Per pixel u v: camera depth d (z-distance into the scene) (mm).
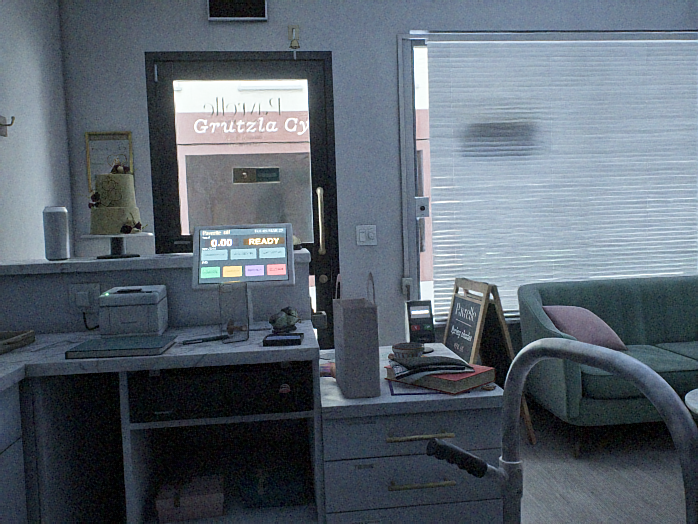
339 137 3604
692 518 759
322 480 1517
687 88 3877
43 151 3076
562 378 3034
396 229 3672
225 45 3504
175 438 2041
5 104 2668
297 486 1610
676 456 3073
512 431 1104
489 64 3720
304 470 1692
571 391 3018
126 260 1787
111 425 1993
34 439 1435
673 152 3875
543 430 3504
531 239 3816
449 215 3757
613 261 3891
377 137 3629
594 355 897
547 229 3825
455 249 3775
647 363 3150
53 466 1492
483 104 3732
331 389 1622
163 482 1646
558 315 3384
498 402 1520
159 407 1443
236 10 3466
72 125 3438
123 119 3466
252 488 1605
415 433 1517
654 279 3794
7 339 1538
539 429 3522
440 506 1535
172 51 3478
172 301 1827
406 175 3661
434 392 1547
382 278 3679
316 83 3580
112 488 1976
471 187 3748
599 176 3847
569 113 3797
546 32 3754
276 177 3603
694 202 3928
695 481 755
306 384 1478
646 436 3358
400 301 3699
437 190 3736
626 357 857
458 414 1527
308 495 1677
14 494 1348
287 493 1613
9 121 2700
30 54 2966
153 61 3473
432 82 3697
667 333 3717
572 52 3766
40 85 3075
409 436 1479
